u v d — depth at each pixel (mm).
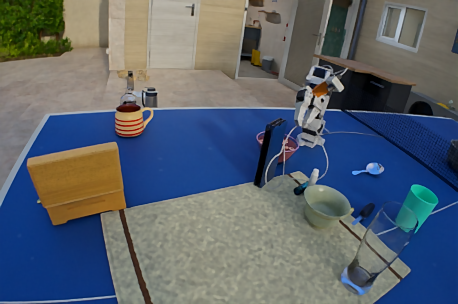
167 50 3969
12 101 2810
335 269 444
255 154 780
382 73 2463
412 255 487
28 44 5711
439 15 3059
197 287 387
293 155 806
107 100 2672
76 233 440
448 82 3176
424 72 3554
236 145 813
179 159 704
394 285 415
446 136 1296
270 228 521
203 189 608
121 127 748
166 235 470
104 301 342
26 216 446
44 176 370
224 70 4481
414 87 3784
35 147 658
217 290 387
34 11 4897
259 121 1005
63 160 374
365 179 739
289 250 475
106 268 392
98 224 469
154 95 2248
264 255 459
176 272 406
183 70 4156
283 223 537
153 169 649
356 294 398
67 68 4347
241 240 484
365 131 1095
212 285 394
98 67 4513
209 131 874
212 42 4142
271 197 608
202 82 3636
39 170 360
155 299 358
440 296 392
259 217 545
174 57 4069
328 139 952
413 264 465
